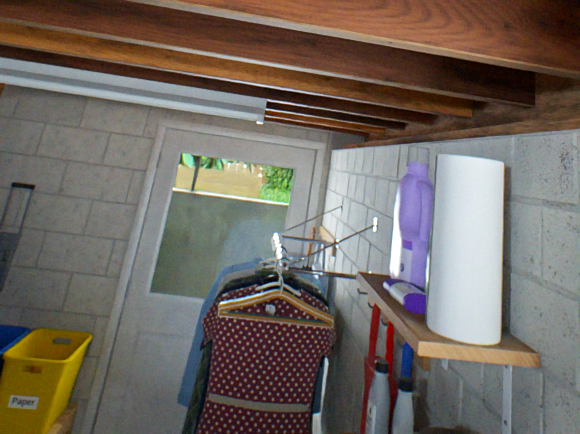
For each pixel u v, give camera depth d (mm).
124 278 2846
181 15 1219
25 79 1854
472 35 890
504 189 959
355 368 1764
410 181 1170
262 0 845
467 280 786
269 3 845
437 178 886
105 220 2933
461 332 763
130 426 2658
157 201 3011
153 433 2666
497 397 857
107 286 2834
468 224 813
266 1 846
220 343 1805
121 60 1549
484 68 1310
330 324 1768
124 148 3072
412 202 1142
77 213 2920
